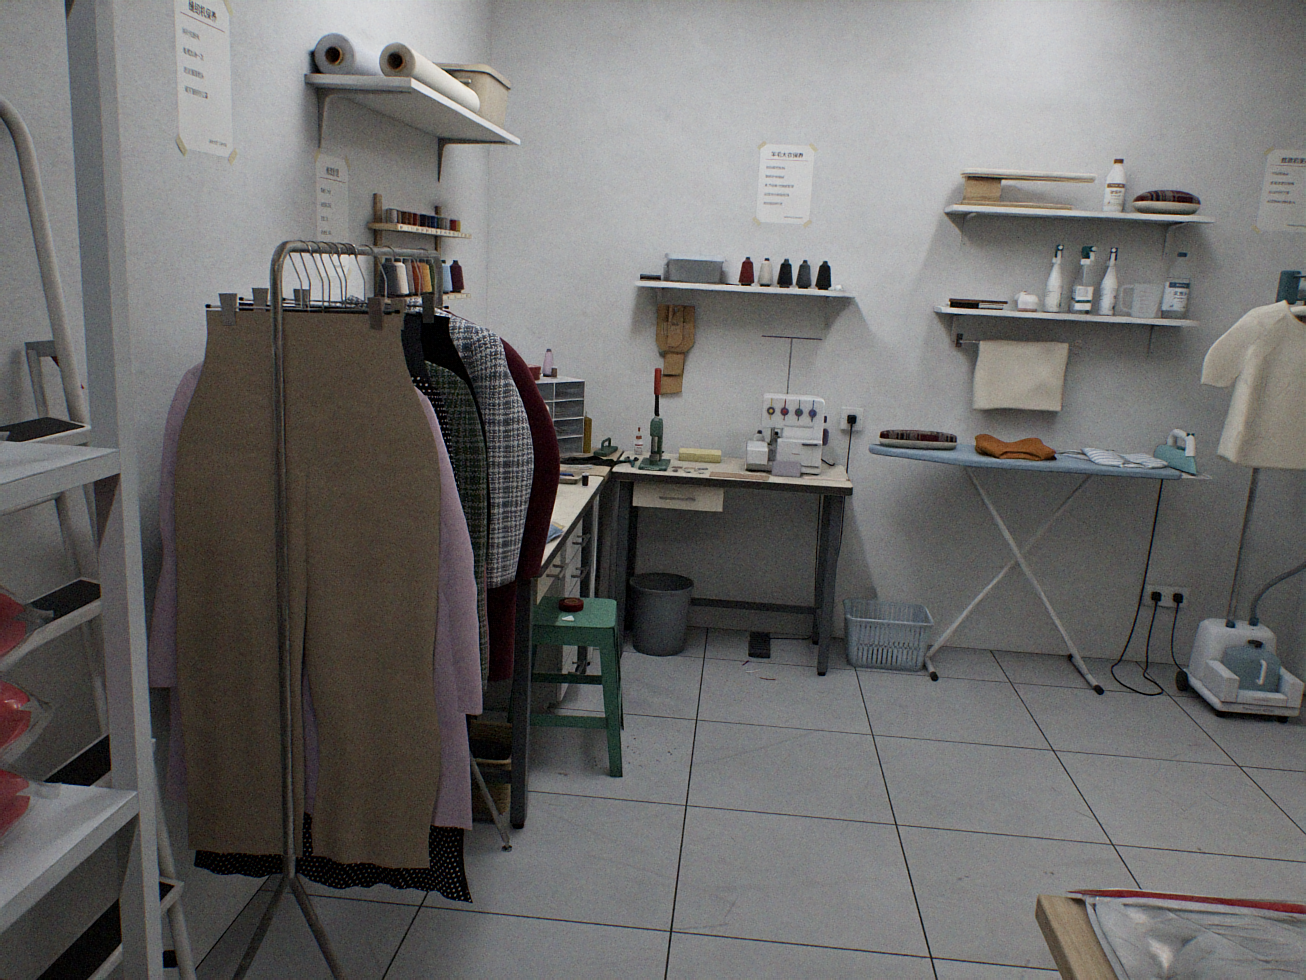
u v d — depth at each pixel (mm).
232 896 2424
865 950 2452
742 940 2465
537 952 2384
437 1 3469
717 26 4097
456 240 3884
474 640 1861
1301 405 3735
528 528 2399
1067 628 4458
